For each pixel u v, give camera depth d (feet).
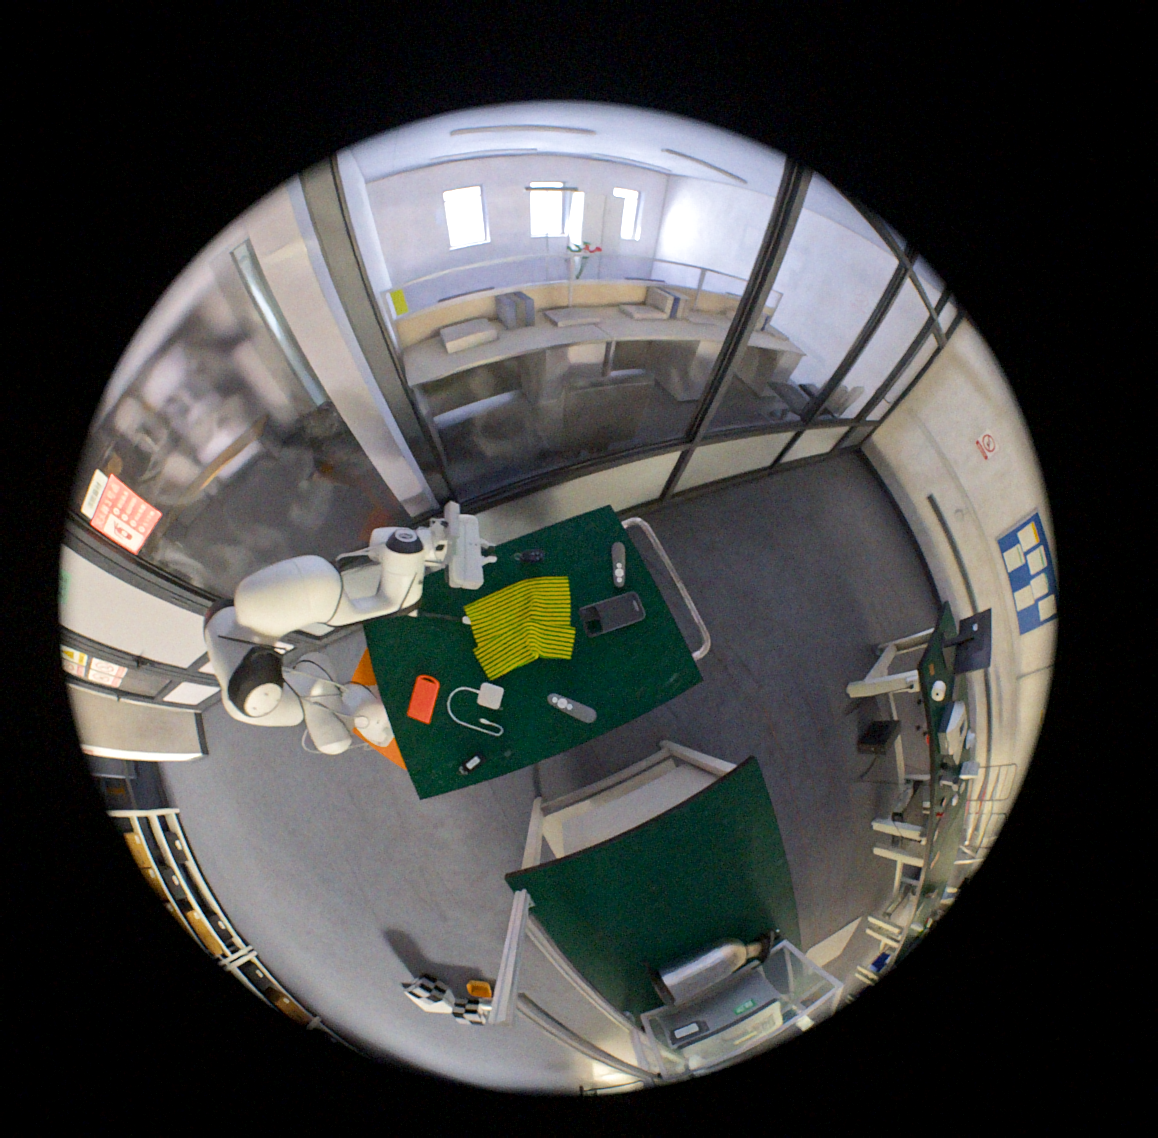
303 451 6.852
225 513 6.266
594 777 4.564
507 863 4.011
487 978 2.832
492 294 4.187
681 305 4.781
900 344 2.922
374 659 2.536
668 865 1.986
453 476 6.314
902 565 6.058
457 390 6.322
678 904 1.816
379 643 2.583
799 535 6.092
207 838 2.787
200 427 4.009
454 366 4.161
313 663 1.829
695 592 5.573
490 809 4.347
